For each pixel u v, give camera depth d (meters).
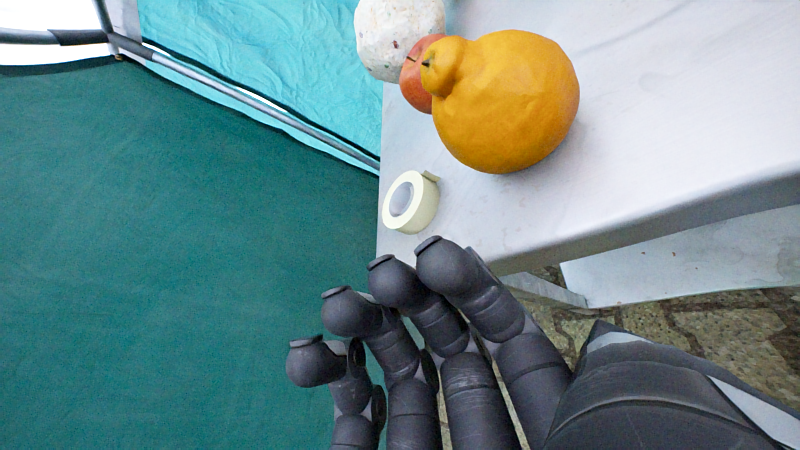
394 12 0.194
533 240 0.105
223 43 0.748
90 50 0.646
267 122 1.060
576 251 0.102
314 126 1.073
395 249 0.202
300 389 0.664
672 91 0.071
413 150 0.230
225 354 0.594
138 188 0.602
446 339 0.095
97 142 0.574
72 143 0.534
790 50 0.052
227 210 0.747
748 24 0.059
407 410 0.084
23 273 0.408
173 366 0.510
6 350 0.362
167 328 0.542
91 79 0.604
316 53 0.783
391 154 0.272
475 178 0.149
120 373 0.448
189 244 0.633
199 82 0.809
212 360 0.567
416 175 0.177
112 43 0.649
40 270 0.426
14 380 0.354
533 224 0.107
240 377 0.589
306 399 0.659
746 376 0.342
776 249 0.284
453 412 0.078
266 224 0.809
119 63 0.669
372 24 0.208
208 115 0.822
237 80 0.867
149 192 0.618
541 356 0.070
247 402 0.570
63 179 0.495
